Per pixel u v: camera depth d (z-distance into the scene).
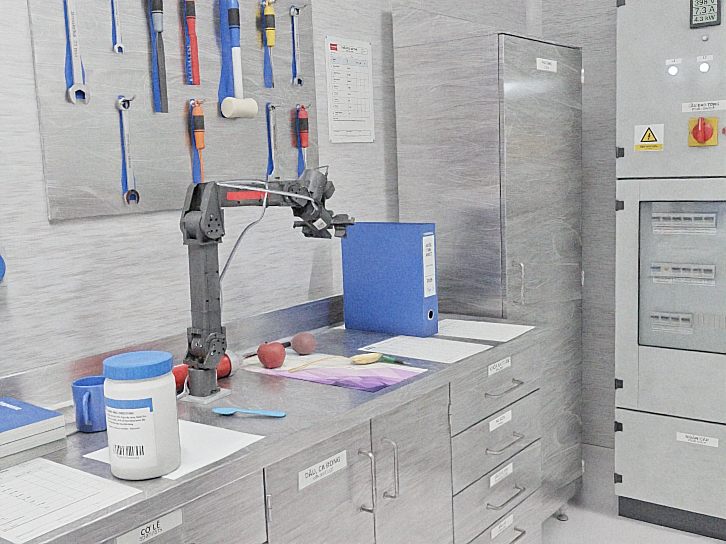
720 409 2.785
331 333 2.380
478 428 2.140
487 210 2.509
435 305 2.306
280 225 2.324
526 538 2.415
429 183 2.624
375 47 2.635
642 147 2.822
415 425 1.894
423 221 2.659
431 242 2.272
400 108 2.653
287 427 1.546
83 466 1.384
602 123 3.384
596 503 3.243
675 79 2.725
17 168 1.683
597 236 3.465
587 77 3.396
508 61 2.432
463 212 2.562
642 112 2.806
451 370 1.953
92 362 1.782
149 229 1.959
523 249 2.582
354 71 2.550
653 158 2.805
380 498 1.797
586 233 3.493
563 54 2.741
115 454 1.311
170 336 1.951
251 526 1.474
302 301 2.419
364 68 2.590
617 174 2.890
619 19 2.810
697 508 2.881
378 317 2.356
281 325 2.262
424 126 2.606
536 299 2.679
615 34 3.301
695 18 2.649
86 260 1.825
